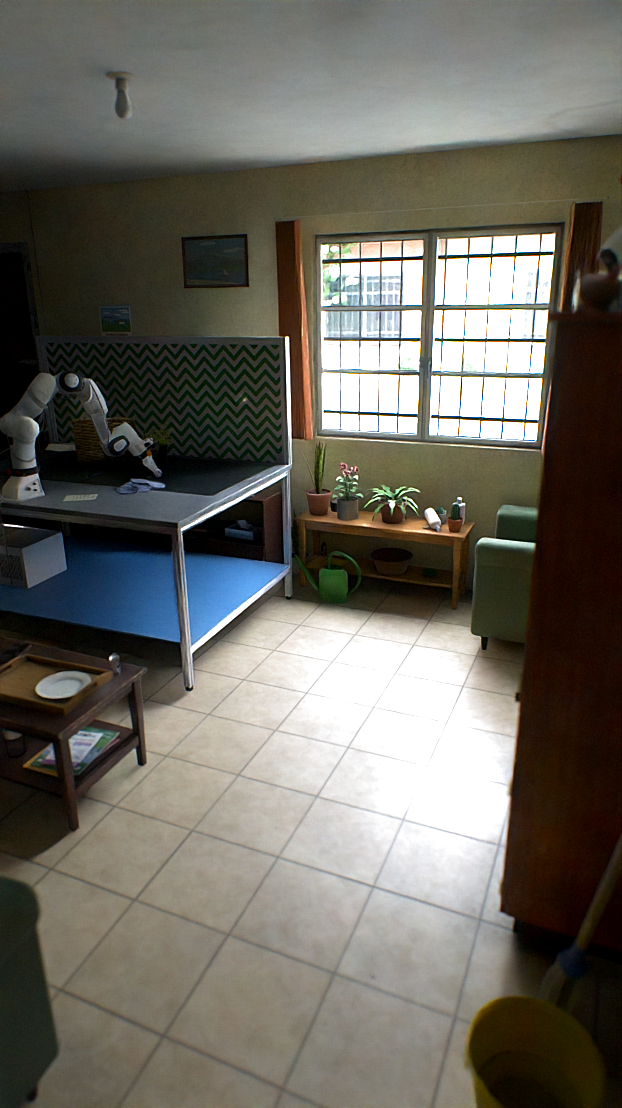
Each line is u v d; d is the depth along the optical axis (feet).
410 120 10.169
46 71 7.734
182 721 10.286
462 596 14.387
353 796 8.684
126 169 13.602
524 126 10.651
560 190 11.819
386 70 7.897
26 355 17.324
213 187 14.151
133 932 6.867
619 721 5.664
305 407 14.557
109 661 9.122
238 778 9.045
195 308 15.137
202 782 8.981
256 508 16.096
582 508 5.264
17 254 16.503
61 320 16.595
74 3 5.981
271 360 13.047
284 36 6.817
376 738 9.815
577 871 6.244
